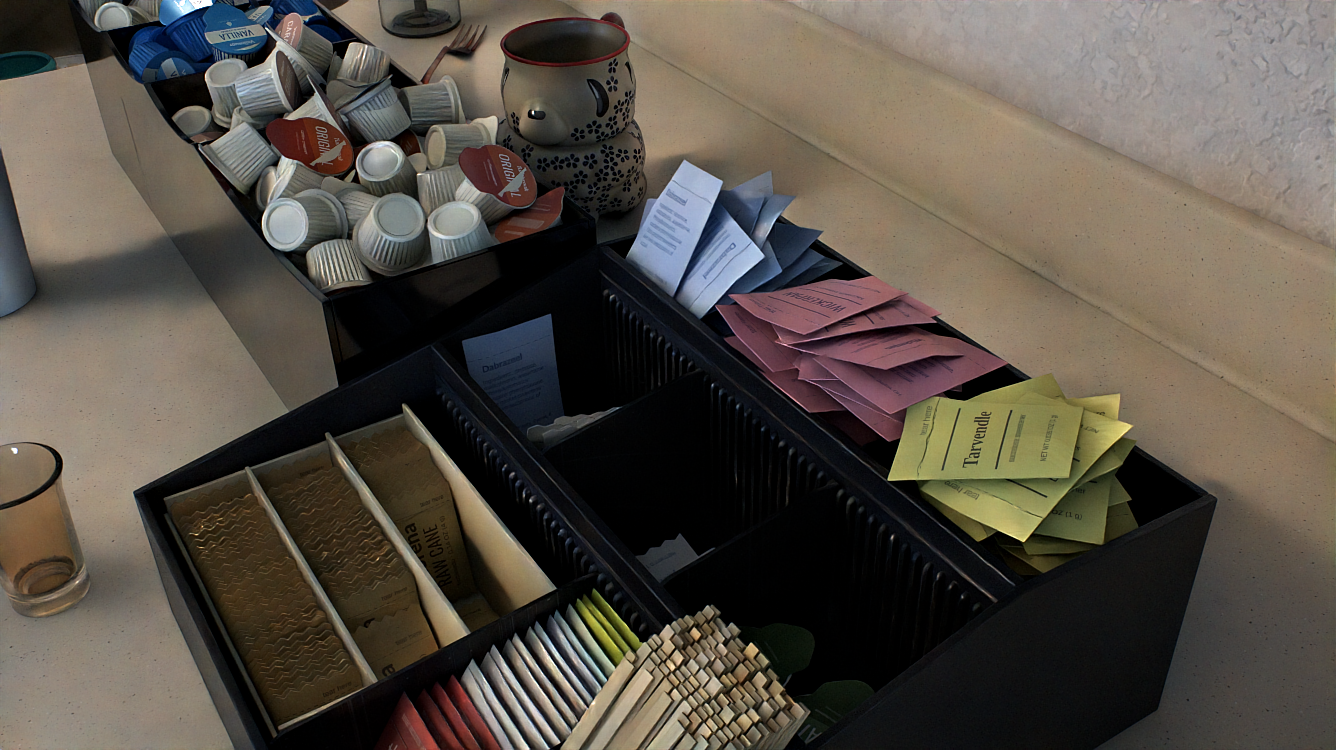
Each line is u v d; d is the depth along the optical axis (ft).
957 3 2.753
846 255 2.791
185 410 2.379
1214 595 1.944
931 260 2.766
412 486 1.882
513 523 1.861
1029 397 1.635
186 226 2.668
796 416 1.700
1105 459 1.517
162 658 1.884
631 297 1.999
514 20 4.008
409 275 1.927
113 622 1.945
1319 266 2.169
